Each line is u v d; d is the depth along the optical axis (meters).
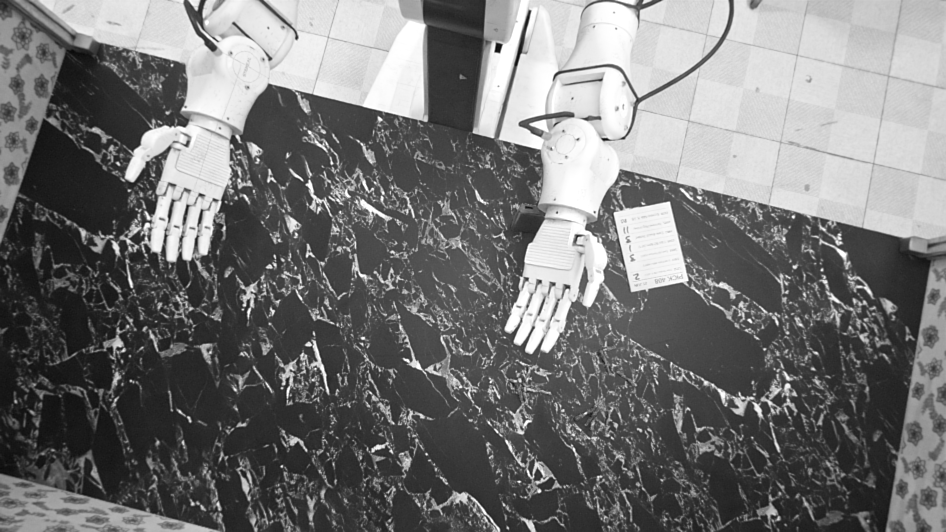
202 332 1.079
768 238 1.098
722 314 1.083
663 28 1.999
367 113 1.123
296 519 1.043
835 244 1.097
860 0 2.011
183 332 1.079
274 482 1.050
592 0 0.830
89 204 1.104
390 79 1.585
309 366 1.072
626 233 1.094
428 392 1.067
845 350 1.076
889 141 1.957
